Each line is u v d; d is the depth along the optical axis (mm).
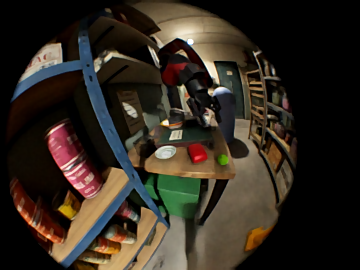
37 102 84
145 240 309
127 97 553
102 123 184
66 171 165
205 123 244
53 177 202
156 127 665
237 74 1280
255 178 567
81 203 201
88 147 358
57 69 61
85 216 157
